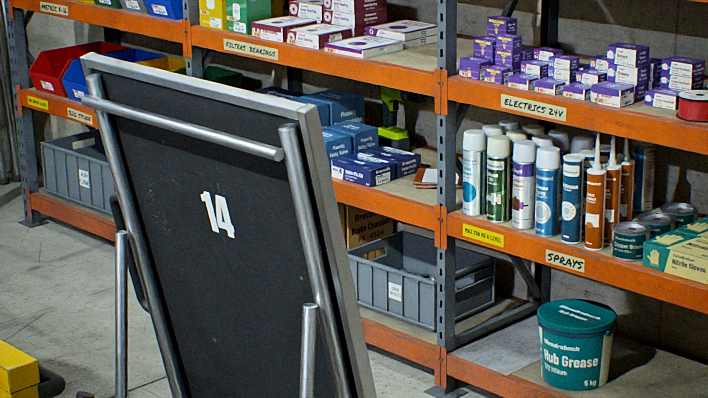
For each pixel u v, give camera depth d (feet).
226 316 8.183
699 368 12.988
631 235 11.571
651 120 11.026
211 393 8.767
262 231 7.476
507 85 12.199
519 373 12.947
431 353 13.531
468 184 12.786
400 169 14.056
